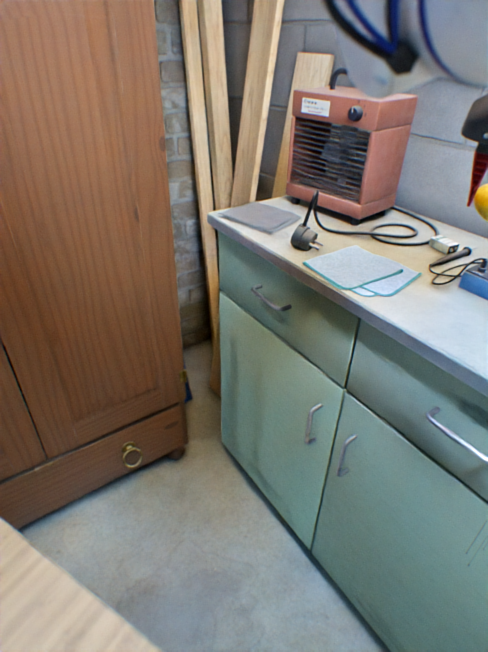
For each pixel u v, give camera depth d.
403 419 0.670
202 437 1.497
